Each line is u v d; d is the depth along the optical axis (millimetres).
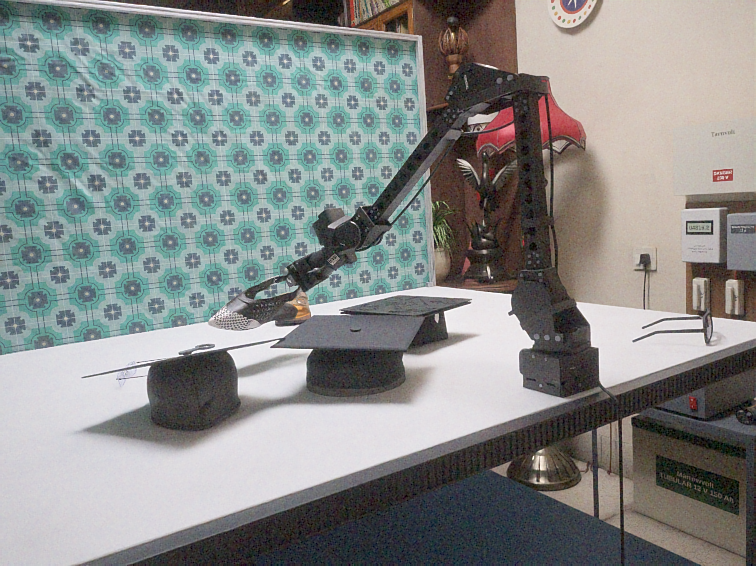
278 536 715
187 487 784
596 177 2641
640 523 2324
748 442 1824
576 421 982
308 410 1052
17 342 1721
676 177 2262
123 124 1830
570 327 1089
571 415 974
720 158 2121
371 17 3422
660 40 2328
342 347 1078
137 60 1839
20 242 1708
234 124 2010
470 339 1499
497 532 1892
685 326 1479
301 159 2147
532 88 1036
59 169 1748
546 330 1049
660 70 2342
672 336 1390
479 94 1065
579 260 2771
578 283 2792
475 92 1073
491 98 1049
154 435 982
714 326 1458
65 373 1438
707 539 2169
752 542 1852
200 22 1930
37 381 1381
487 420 946
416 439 890
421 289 2415
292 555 1844
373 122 2293
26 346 1733
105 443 961
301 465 827
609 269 2644
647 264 2480
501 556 1764
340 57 2201
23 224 1709
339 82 2206
